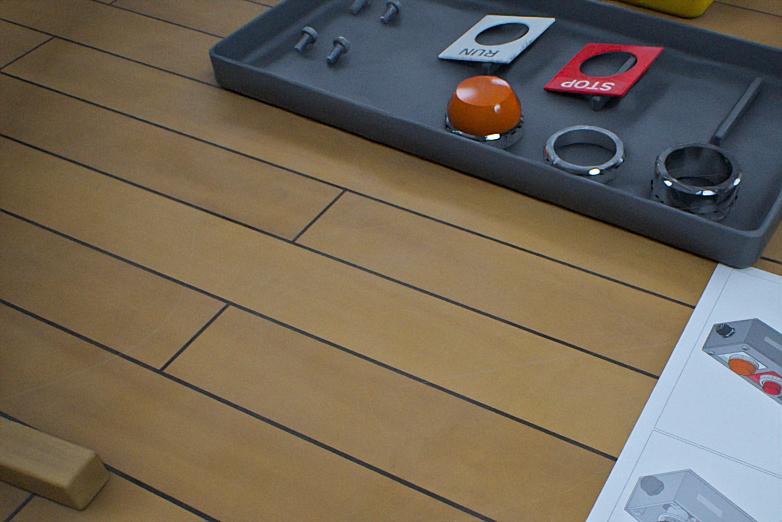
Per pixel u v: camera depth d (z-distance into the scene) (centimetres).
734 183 37.3
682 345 33.9
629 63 45.7
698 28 46.1
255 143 42.9
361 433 31.3
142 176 41.2
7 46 49.0
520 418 31.7
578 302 35.6
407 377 33.0
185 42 49.3
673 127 43.1
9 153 42.4
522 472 30.1
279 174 41.2
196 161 41.9
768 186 40.0
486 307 35.4
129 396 32.4
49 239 38.2
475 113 40.6
